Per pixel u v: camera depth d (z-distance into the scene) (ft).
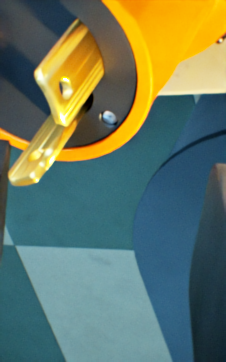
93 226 3.770
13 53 0.610
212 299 0.367
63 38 0.558
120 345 4.197
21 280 4.162
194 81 0.858
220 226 0.368
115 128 0.618
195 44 0.743
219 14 0.716
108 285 3.965
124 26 0.563
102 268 3.911
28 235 3.951
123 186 3.570
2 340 4.514
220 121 2.075
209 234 0.392
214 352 0.349
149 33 0.573
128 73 0.586
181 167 2.084
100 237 3.796
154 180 2.138
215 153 2.023
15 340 4.474
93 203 3.688
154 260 2.304
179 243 2.236
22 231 3.950
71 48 0.559
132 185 3.550
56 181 3.686
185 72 0.856
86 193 3.667
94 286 4.003
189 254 2.247
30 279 4.134
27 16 0.587
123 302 4.000
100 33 0.574
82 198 3.693
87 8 0.566
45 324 4.303
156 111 3.285
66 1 0.569
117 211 3.667
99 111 0.614
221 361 0.333
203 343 0.376
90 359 4.348
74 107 0.557
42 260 4.021
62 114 0.543
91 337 4.238
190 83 0.861
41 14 0.582
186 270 2.285
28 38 0.597
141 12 0.569
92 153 0.638
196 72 0.851
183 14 0.619
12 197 3.839
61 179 3.669
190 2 0.626
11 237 4.007
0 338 4.510
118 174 3.541
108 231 3.757
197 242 0.423
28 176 0.568
